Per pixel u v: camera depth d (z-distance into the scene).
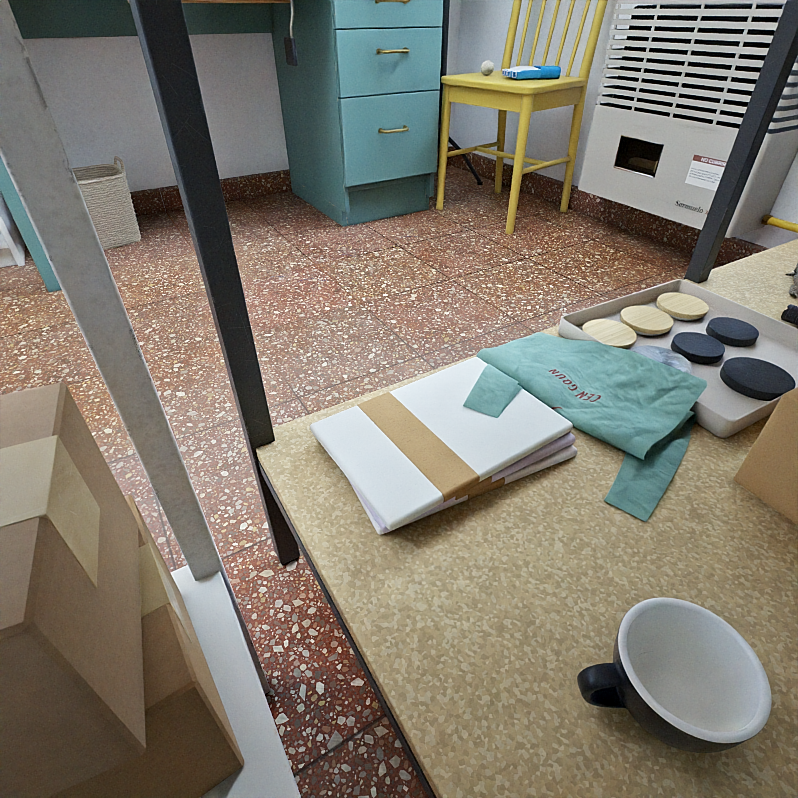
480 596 0.439
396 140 1.737
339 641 0.647
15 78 0.211
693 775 0.337
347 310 1.349
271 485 0.565
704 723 0.350
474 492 0.519
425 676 0.386
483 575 0.455
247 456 0.912
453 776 0.336
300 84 1.780
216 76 1.857
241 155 2.042
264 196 2.156
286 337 1.239
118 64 1.696
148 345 1.211
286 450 0.583
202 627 0.397
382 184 1.817
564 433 0.563
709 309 0.844
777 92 0.748
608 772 0.338
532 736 0.355
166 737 0.256
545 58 1.766
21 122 0.219
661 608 0.370
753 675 0.333
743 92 1.286
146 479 0.868
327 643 0.645
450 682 0.383
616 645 0.351
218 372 1.121
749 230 1.418
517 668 0.391
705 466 0.562
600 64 1.720
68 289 0.262
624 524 0.499
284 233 1.805
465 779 0.335
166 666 0.254
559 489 0.536
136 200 1.923
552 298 1.402
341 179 1.741
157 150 1.883
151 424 0.328
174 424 0.982
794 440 0.476
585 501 0.523
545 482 0.543
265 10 1.783
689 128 1.376
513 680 0.384
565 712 0.367
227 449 0.927
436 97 1.730
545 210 2.003
